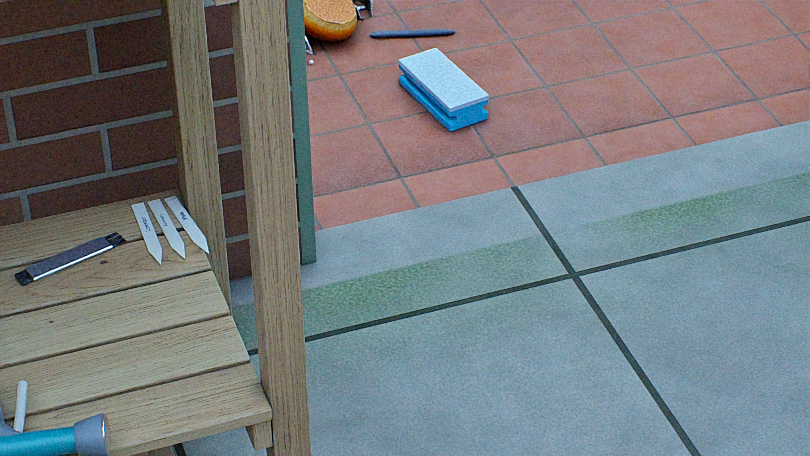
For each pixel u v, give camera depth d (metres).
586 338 2.372
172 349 2.035
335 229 2.564
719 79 2.862
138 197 2.265
